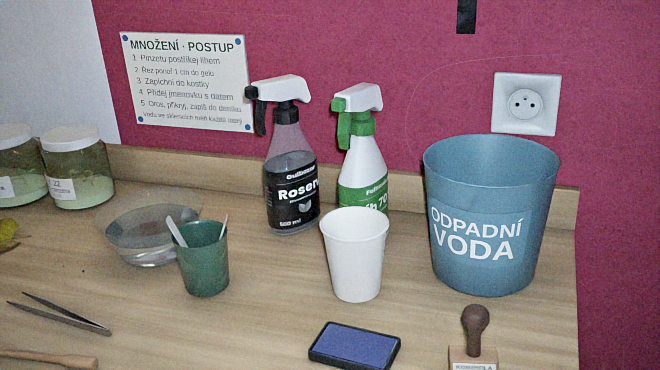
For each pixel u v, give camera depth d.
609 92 0.776
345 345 0.643
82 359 0.638
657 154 0.790
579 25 0.753
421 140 0.883
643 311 0.890
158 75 0.967
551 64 0.783
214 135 0.991
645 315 0.892
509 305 0.707
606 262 0.875
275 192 0.838
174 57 0.944
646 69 0.751
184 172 1.014
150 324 0.707
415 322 0.688
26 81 1.064
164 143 1.029
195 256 0.715
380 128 0.895
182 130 1.006
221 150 0.999
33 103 1.081
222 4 0.888
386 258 0.807
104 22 0.964
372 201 0.790
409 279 0.762
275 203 0.846
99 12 0.959
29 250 0.868
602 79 0.772
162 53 0.948
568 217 0.841
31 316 0.731
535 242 0.701
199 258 0.716
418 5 0.803
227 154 0.990
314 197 0.874
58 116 1.076
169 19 0.926
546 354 0.633
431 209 0.719
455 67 0.823
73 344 0.682
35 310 0.731
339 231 0.749
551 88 0.786
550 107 0.797
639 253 0.854
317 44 0.870
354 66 0.867
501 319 0.686
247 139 0.974
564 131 0.814
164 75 0.964
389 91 0.866
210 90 0.949
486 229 0.672
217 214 0.937
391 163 0.914
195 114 0.977
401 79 0.853
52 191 0.960
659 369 0.922
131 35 0.951
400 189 0.903
